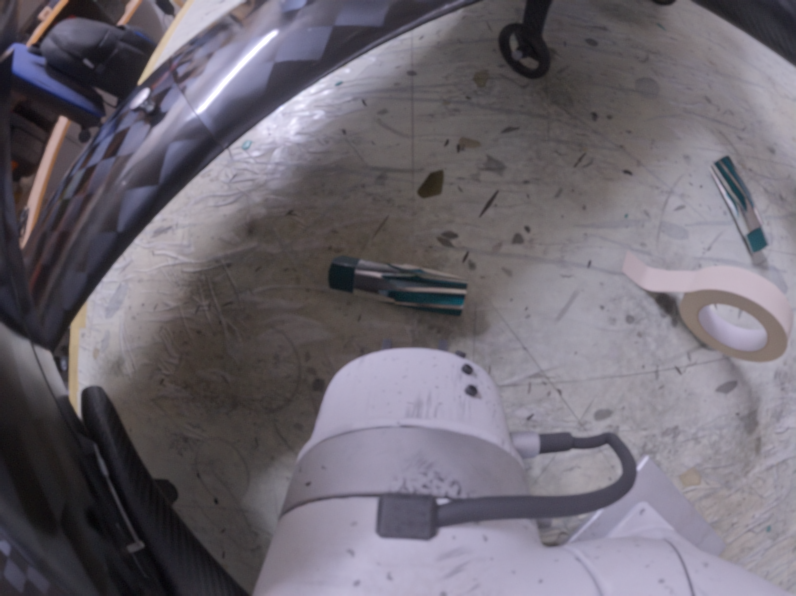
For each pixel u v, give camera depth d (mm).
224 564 238
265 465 249
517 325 239
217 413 262
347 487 68
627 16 270
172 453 263
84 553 52
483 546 55
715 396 199
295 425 251
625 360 221
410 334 249
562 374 228
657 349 217
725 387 198
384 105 286
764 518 158
